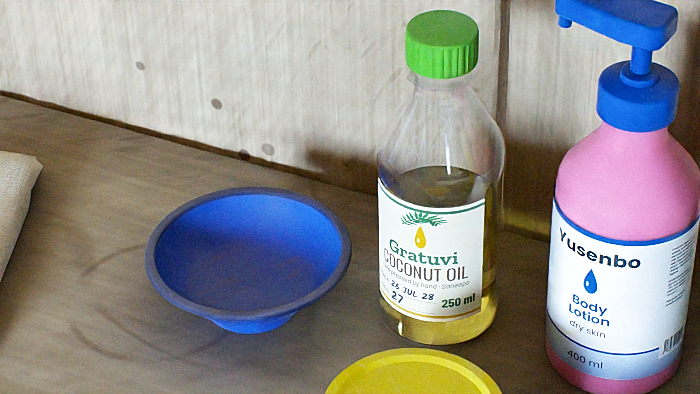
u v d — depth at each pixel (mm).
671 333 779
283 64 913
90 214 920
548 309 799
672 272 753
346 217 912
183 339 838
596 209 735
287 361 824
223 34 920
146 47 951
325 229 858
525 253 885
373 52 881
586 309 768
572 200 743
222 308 835
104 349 834
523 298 856
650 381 792
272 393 806
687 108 815
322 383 811
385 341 833
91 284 873
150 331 843
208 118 961
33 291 870
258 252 869
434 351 752
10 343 839
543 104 851
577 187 742
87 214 920
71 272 881
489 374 813
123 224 912
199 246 867
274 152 954
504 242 892
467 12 840
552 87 843
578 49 823
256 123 947
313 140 935
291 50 905
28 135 981
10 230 890
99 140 975
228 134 962
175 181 942
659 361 785
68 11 962
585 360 786
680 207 735
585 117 845
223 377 816
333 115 918
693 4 781
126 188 938
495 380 810
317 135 932
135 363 825
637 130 719
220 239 873
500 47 848
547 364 818
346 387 738
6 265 878
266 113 939
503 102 878
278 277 853
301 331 841
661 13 702
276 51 910
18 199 906
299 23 892
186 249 861
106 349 834
